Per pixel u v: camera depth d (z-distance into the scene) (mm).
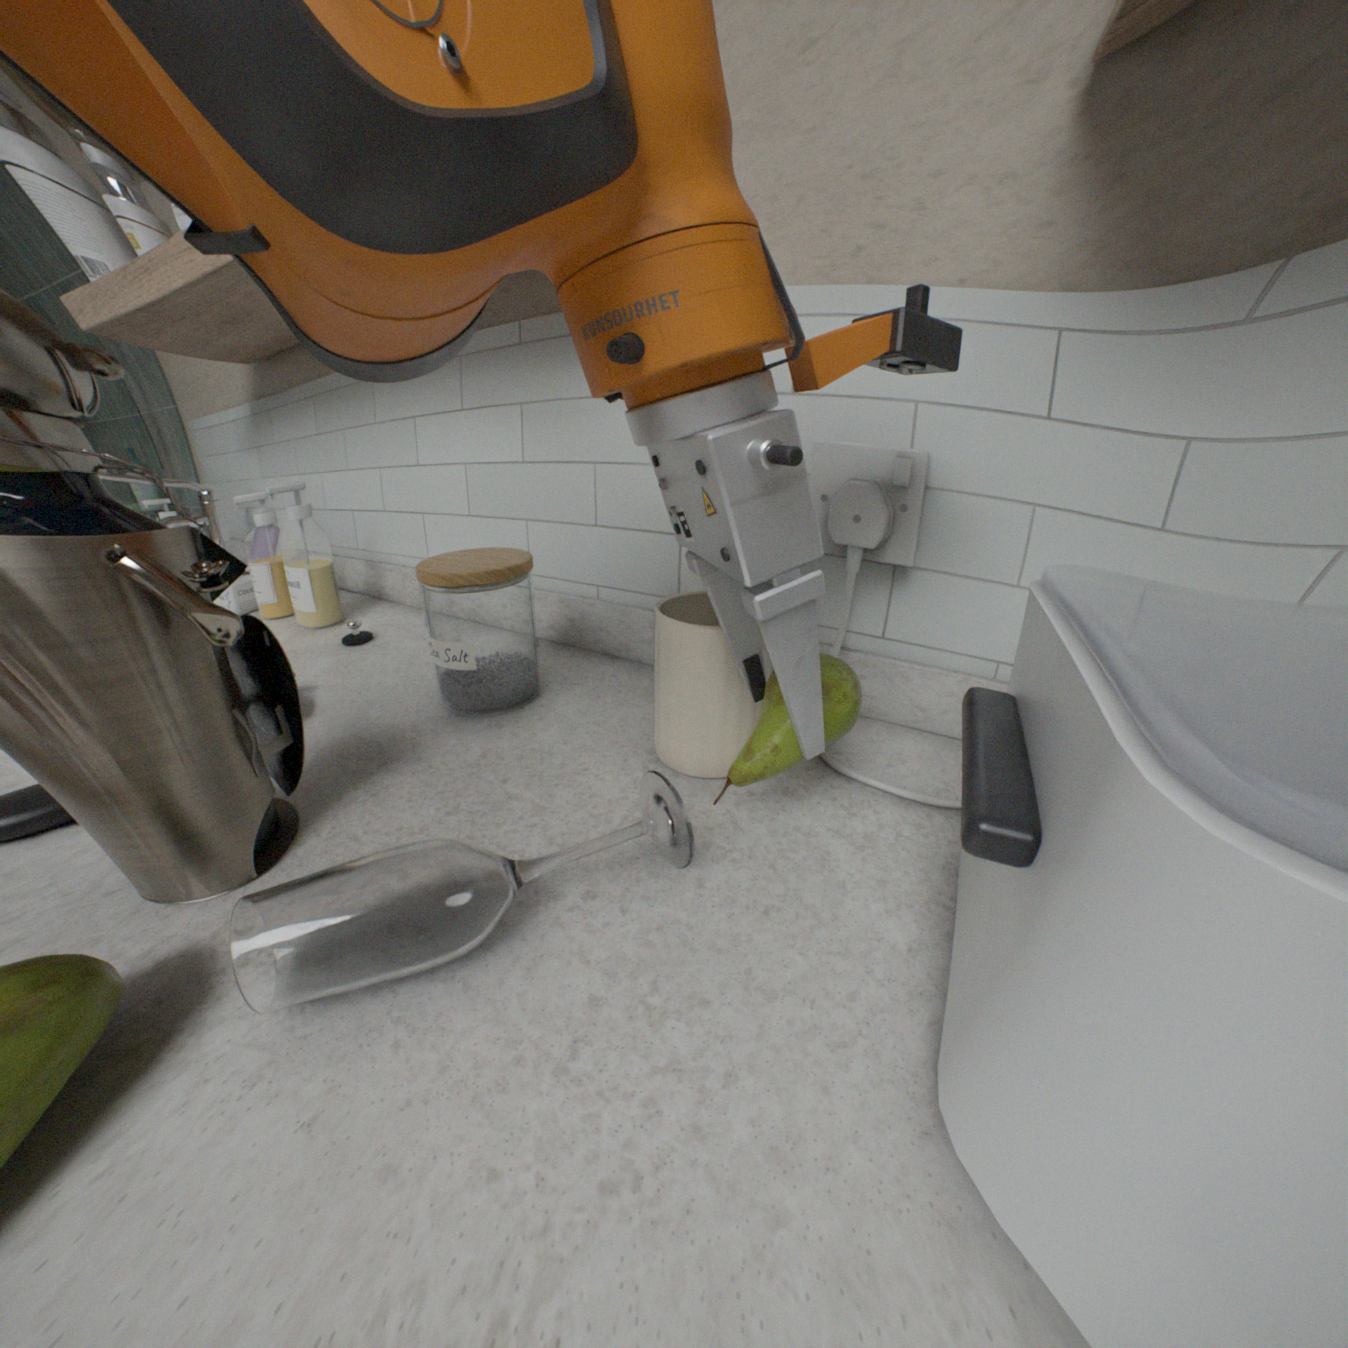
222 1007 177
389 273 115
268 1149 140
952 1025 163
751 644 306
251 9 78
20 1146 148
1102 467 301
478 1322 113
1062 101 248
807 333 364
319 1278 120
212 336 576
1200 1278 83
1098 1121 88
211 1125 145
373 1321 114
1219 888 66
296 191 92
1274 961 61
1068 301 272
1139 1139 82
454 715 434
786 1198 135
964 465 349
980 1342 115
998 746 174
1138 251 253
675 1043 190
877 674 433
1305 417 244
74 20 132
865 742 415
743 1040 192
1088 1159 92
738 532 190
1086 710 117
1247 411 251
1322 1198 67
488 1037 185
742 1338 112
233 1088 153
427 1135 146
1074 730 124
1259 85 227
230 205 148
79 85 135
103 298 522
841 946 237
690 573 493
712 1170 143
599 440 484
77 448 168
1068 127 249
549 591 580
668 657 340
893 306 327
